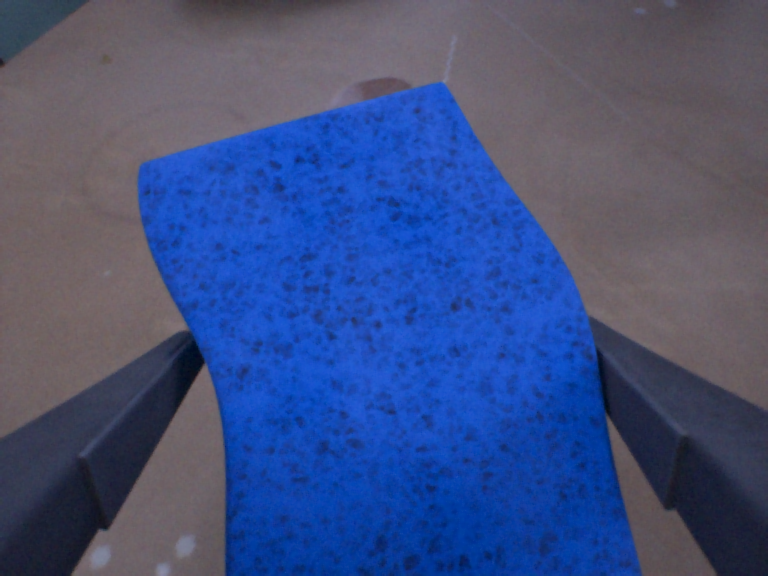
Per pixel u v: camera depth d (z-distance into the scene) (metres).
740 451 0.059
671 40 0.252
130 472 0.075
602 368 0.088
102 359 0.176
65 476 0.062
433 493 0.081
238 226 0.093
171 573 0.136
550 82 0.241
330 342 0.087
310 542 0.079
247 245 0.092
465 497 0.081
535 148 0.217
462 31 0.273
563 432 0.083
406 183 0.095
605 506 0.080
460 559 0.078
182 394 0.094
